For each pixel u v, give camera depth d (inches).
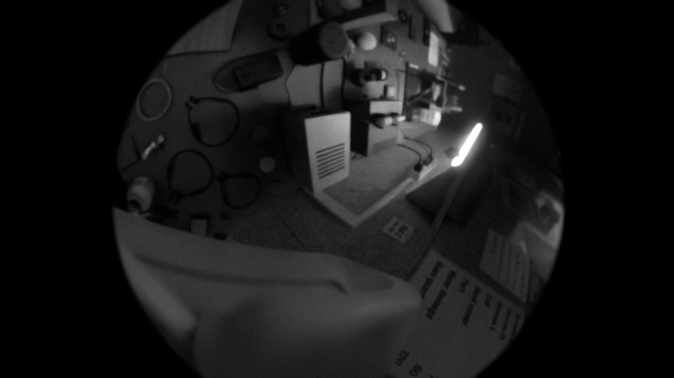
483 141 19.13
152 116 6.19
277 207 19.93
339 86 17.50
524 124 41.81
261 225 17.47
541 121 31.88
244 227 17.16
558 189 23.05
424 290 11.13
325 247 15.24
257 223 17.71
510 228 14.93
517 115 43.17
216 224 15.15
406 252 14.38
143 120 5.64
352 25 10.22
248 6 5.91
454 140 45.29
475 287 10.29
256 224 17.58
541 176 29.48
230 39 7.09
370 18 8.36
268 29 8.50
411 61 23.54
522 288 8.24
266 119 14.04
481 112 59.76
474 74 51.12
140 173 7.06
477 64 46.27
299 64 12.85
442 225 16.75
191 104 8.40
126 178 5.92
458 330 7.79
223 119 11.13
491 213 17.64
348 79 17.70
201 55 6.60
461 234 15.42
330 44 9.37
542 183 25.44
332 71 15.66
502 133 55.06
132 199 5.42
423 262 13.28
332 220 18.08
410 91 27.54
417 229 16.57
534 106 31.93
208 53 6.90
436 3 20.12
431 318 9.15
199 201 12.71
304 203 20.48
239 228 17.00
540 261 9.47
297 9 8.58
